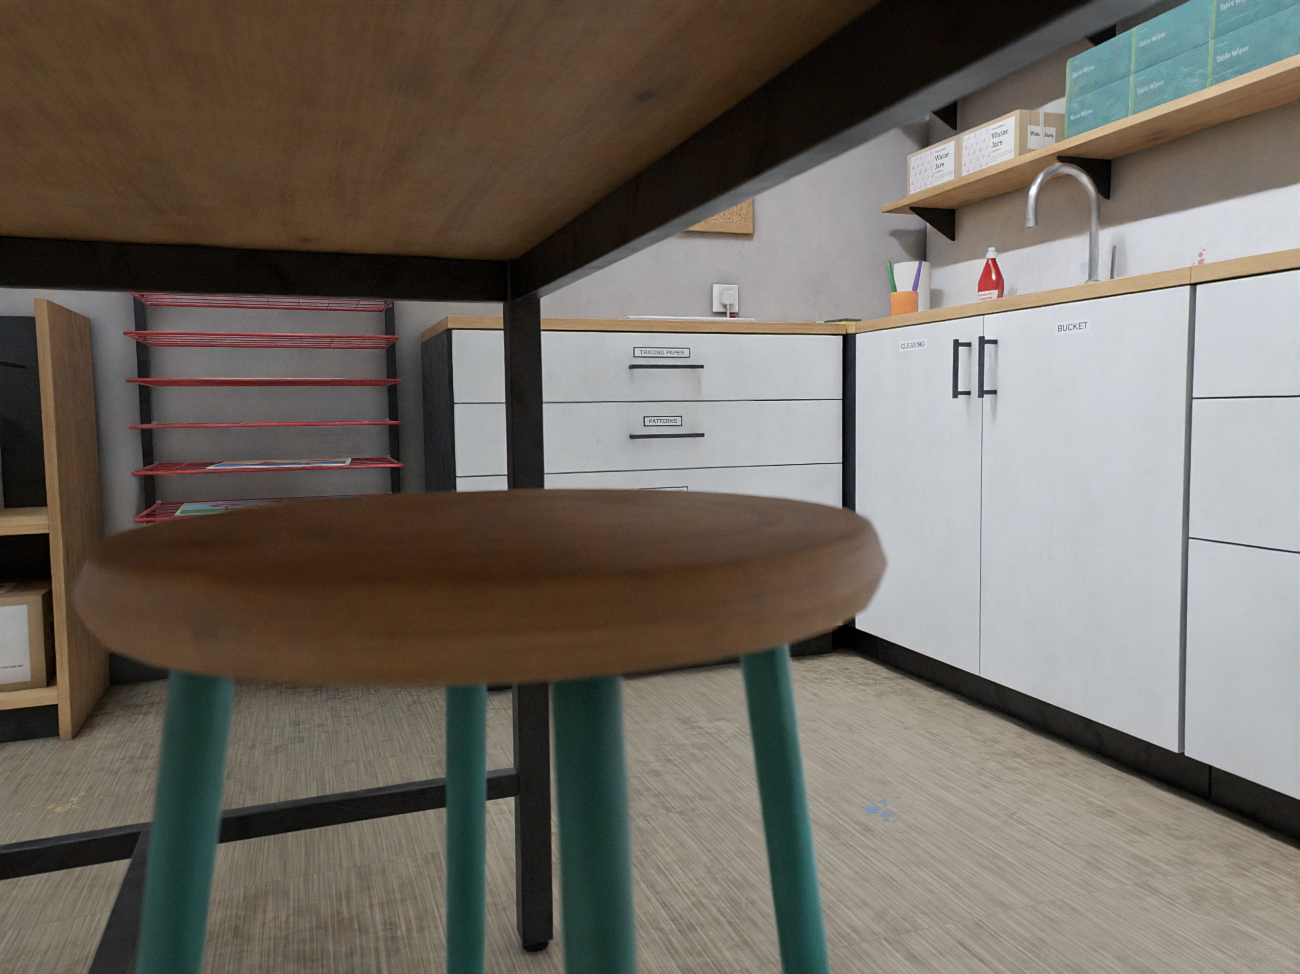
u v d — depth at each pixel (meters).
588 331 2.360
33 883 1.453
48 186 0.786
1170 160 2.347
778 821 0.436
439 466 2.436
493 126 0.624
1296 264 1.432
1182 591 1.636
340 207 0.866
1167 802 1.680
